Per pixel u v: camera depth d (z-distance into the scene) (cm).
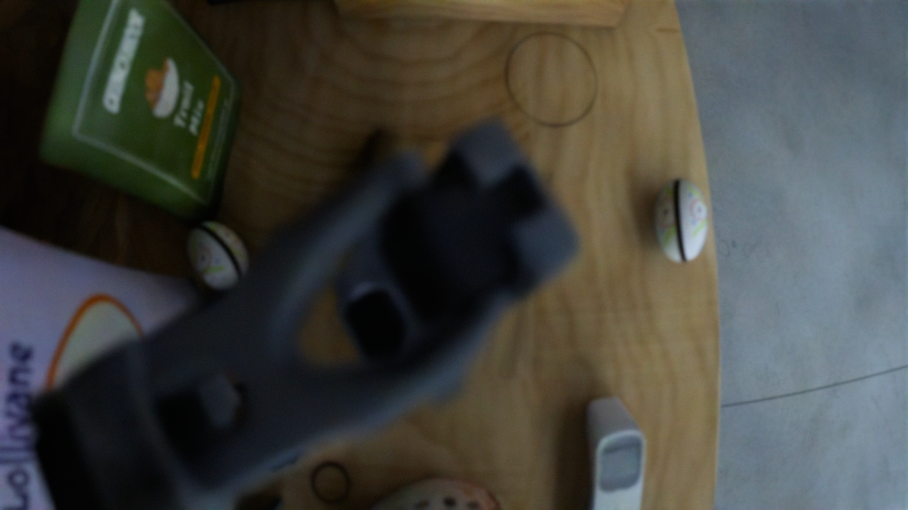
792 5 136.1
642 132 37.3
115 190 58.4
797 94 126.0
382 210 13.5
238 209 42.1
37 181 44.7
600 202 36.2
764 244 114.8
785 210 116.0
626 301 33.3
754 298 110.7
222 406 20.1
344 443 33.9
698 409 29.0
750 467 94.5
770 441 95.3
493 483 30.8
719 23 140.5
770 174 120.8
